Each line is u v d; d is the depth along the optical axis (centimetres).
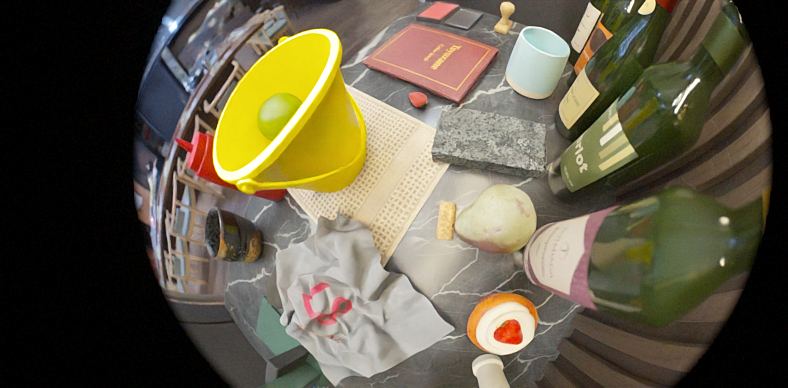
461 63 32.0
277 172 11.8
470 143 24.6
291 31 224.2
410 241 22.4
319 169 16.3
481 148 24.2
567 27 36.6
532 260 15.5
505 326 12.6
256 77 14.7
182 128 53.8
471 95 31.3
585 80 20.0
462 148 24.1
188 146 7.0
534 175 24.7
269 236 21.0
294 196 23.8
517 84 30.1
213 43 168.9
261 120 14.8
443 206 22.5
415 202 24.1
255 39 158.1
